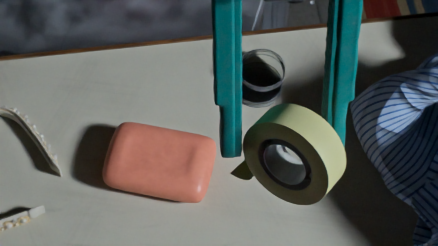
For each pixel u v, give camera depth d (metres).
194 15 0.997
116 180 0.692
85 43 0.975
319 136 0.427
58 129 0.743
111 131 0.742
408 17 0.810
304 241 0.689
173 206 0.705
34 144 0.735
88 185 0.714
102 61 0.781
